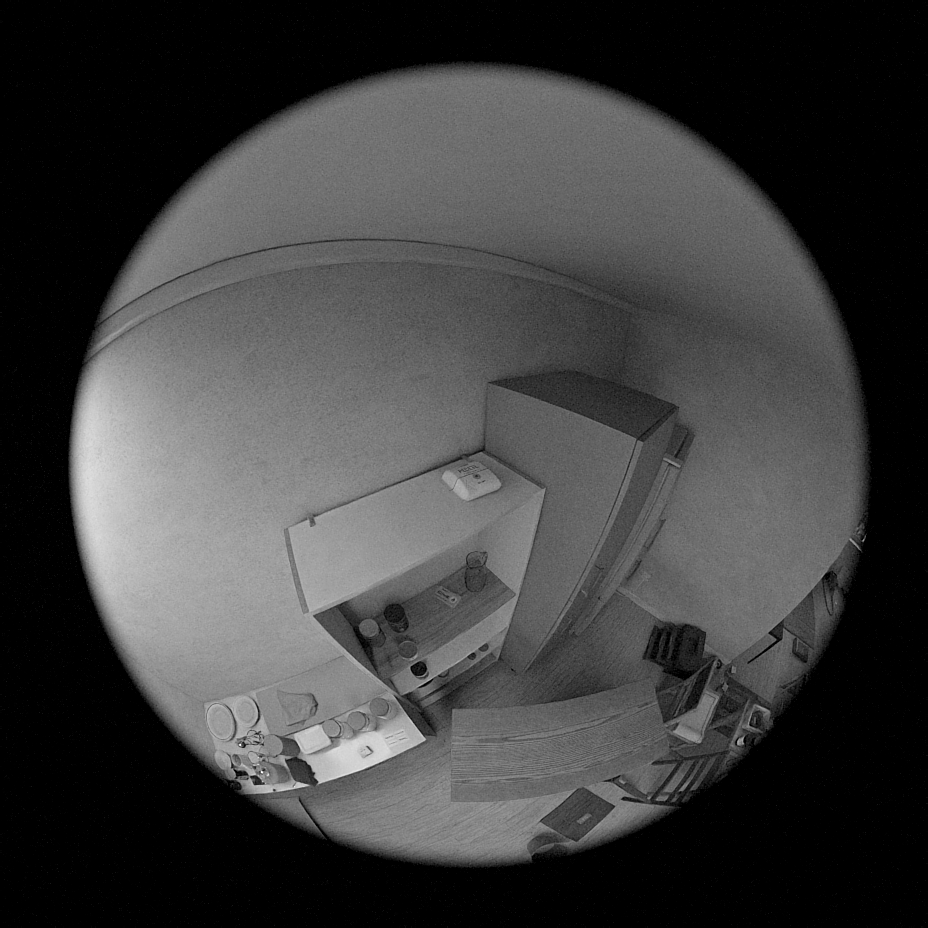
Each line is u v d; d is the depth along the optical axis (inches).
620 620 80.90
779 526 36.54
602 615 84.16
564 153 5.26
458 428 38.33
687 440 49.79
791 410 29.48
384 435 31.19
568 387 36.67
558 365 47.17
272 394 20.64
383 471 33.24
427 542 26.02
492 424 39.07
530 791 18.50
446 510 30.28
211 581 20.85
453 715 32.61
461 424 38.37
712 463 53.62
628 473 24.15
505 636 59.99
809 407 24.20
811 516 26.51
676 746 28.24
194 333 12.52
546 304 38.33
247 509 22.66
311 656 37.43
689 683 39.81
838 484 17.64
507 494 32.94
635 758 19.48
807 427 25.90
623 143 3.31
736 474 47.71
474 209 13.12
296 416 23.26
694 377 51.55
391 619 37.39
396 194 9.93
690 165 2.62
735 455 47.03
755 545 43.88
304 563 22.25
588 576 33.94
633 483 26.13
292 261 14.65
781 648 37.87
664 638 65.48
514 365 39.93
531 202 11.24
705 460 55.32
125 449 9.75
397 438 32.57
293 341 19.87
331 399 25.10
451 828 20.37
